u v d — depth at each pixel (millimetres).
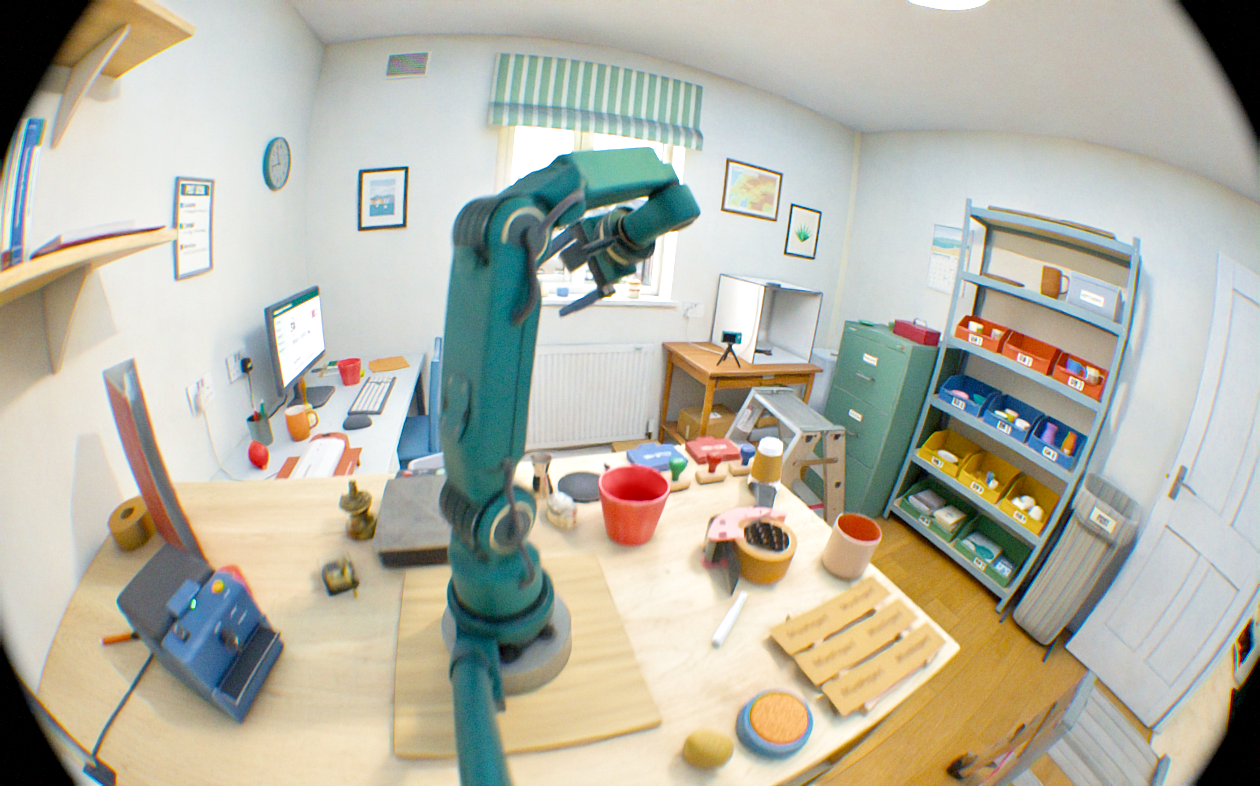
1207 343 476
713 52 1600
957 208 1803
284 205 1219
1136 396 925
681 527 685
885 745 920
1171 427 719
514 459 315
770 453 753
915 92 1413
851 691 370
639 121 1814
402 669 360
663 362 2505
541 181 274
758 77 1826
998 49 722
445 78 1456
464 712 176
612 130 1777
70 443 228
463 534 318
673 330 2444
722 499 770
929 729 932
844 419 2162
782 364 2223
